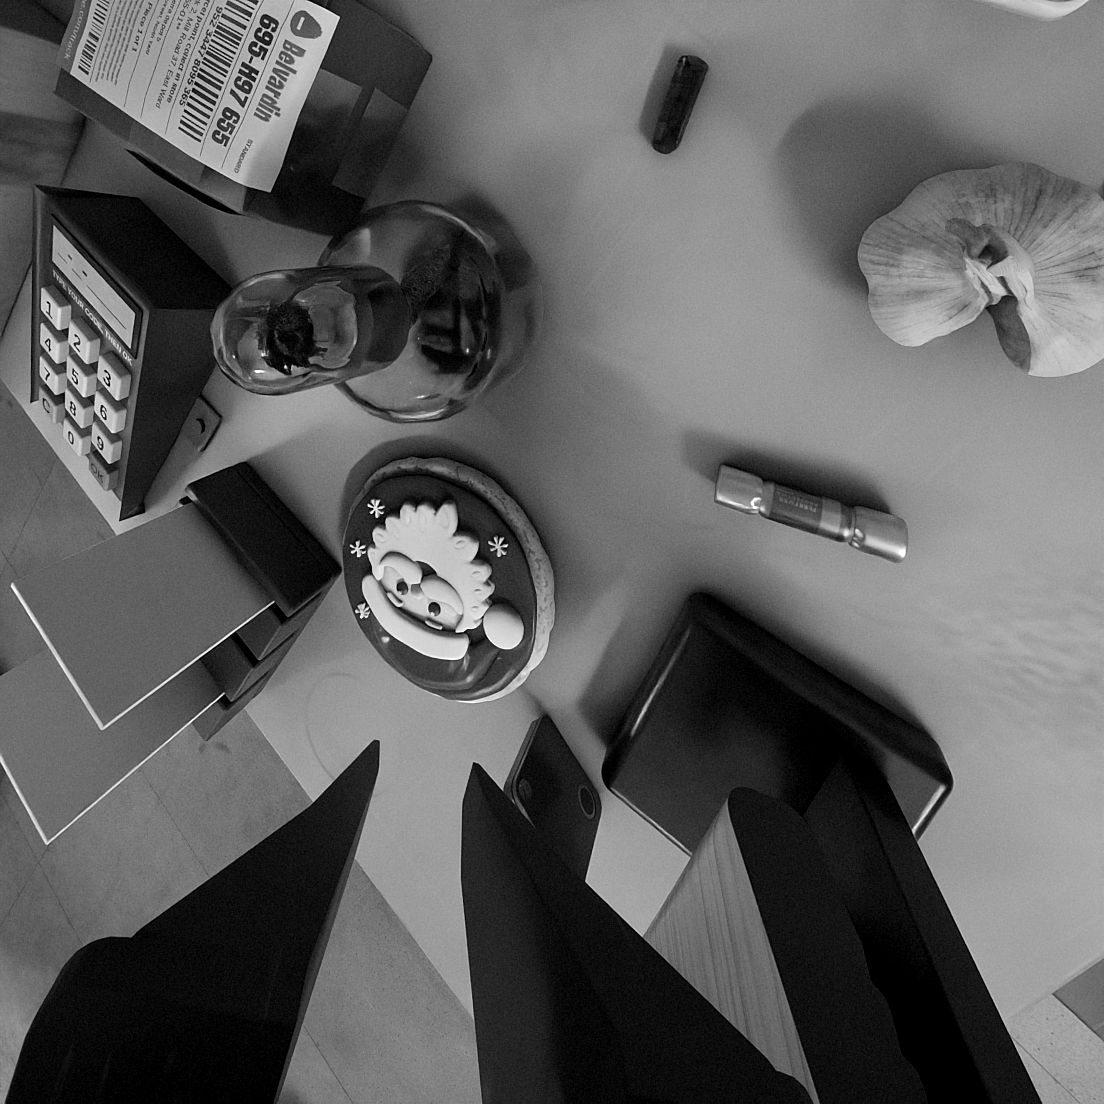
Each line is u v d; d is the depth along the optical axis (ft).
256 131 0.633
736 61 0.645
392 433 0.834
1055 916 0.532
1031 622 0.540
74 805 0.650
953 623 0.564
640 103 0.688
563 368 0.728
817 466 0.612
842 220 0.603
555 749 0.705
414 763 0.819
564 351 0.727
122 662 0.633
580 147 0.719
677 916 0.458
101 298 0.871
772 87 0.630
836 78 0.605
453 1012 3.518
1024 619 0.542
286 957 0.234
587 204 0.715
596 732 0.711
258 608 0.769
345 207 0.814
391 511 0.788
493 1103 0.302
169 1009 0.212
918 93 0.575
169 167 0.721
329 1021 3.910
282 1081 0.284
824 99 0.609
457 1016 3.506
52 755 0.675
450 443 0.795
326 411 0.883
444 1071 3.543
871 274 0.528
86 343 0.906
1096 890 0.521
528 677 0.748
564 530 0.728
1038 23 0.537
